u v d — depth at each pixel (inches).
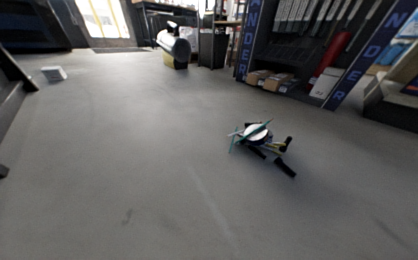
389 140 23.08
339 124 26.73
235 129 21.96
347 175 16.59
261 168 16.84
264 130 17.14
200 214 12.23
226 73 57.70
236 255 10.06
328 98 30.96
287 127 24.91
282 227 11.70
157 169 15.98
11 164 15.59
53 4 82.98
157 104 30.15
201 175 15.60
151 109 28.10
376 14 27.19
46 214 11.65
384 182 16.01
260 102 33.84
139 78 45.69
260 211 12.68
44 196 12.86
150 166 16.29
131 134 21.09
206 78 49.70
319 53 36.05
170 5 108.59
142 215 11.94
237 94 37.68
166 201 13.02
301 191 14.55
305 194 14.29
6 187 13.39
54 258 9.48
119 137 20.37
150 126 23.09
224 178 15.42
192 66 66.39
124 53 91.09
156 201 12.98
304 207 13.18
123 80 43.08
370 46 23.56
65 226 11.02
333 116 29.45
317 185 15.25
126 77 45.92
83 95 32.21
